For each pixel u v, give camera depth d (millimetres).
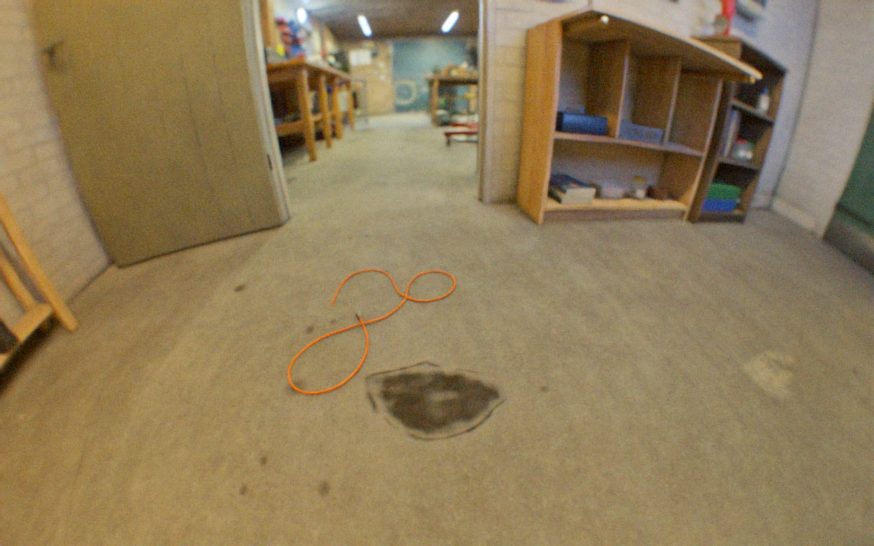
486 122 1096
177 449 370
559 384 518
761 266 848
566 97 1051
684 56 740
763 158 1001
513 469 390
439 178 1660
